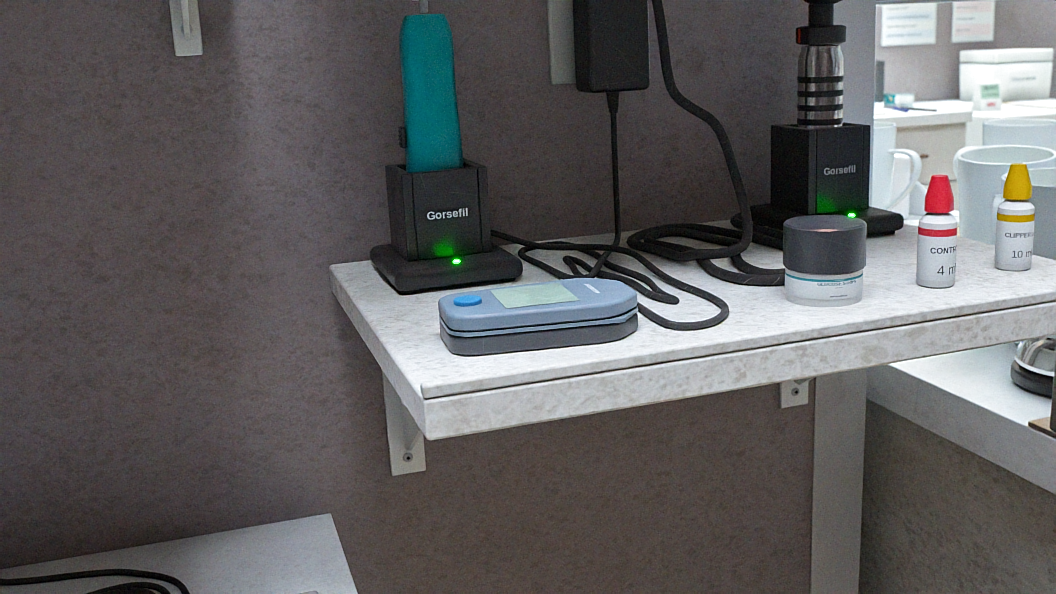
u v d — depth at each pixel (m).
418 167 0.601
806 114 0.679
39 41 0.592
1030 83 3.308
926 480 0.816
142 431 0.658
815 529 0.838
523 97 0.687
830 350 0.467
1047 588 0.702
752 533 0.822
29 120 0.599
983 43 3.516
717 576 0.820
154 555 0.659
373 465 0.711
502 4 0.670
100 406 0.647
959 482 0.778
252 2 0.623
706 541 0.810
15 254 0.612
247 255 0.655
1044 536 0.699
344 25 0.642
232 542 0.672
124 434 0.655
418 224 0.595
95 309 0.633
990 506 0.748
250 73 0.632
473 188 0.600
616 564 0.789
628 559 0.791
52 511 0.652
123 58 0.608
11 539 0.647
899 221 0.669
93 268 0.628
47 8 0.589
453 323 0.463
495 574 0.759
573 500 0.765
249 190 0.647
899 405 0.819
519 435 0.740
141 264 0.636
